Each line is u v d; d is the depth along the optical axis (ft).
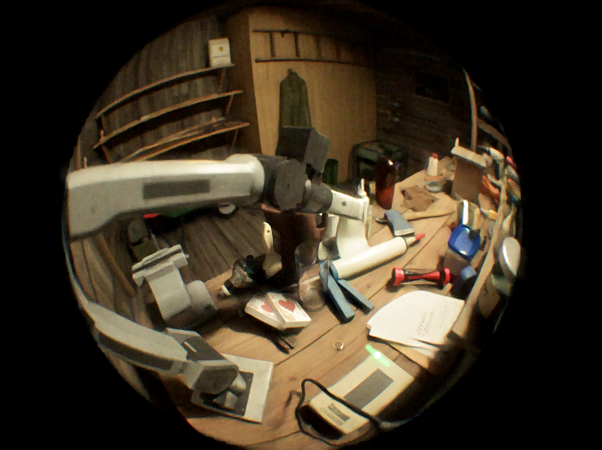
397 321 1.382
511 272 0.428
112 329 0.404
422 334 1.242
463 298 1.430
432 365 1.035
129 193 0.409
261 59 5.351
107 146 5.134
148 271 1.434
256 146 7.278
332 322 1.506
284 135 1.021
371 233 2.274
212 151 8.049
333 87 7.508
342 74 7.437
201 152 7.806
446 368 0.959
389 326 1.360
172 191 0.510
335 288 1.631
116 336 0.405
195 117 7.056
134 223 6.795
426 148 8.167
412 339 1.242
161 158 6.955
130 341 0.455
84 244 3.060
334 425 0.763
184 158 7.506
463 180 2.468
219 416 0.903
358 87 8.168
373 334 1.329
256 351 1.352
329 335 1.421
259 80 5.915
